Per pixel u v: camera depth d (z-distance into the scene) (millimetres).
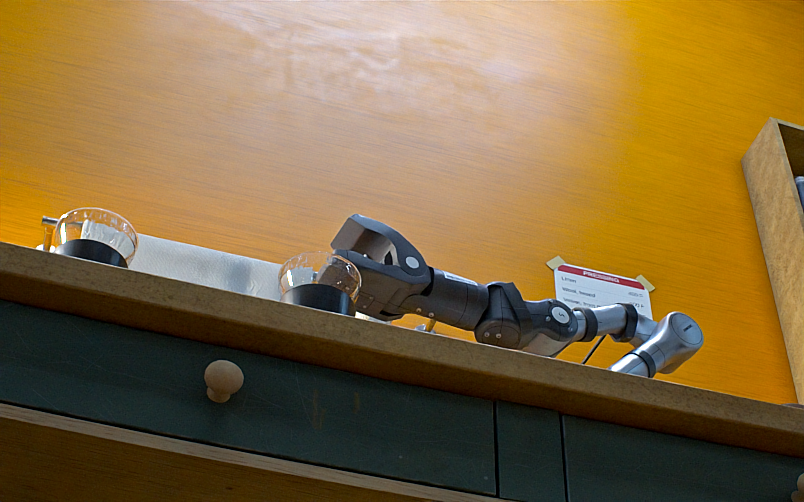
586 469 1159
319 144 2200
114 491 1090
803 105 2788
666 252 2291
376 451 1102
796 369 2162
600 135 2467
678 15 2877
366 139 2246
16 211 1891
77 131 2043
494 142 2350
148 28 2272
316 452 1082
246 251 1981
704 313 2211
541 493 1125
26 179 1940
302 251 2018
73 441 1033
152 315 1103
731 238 2378
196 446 1051
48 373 1050
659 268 2255
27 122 2022
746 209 2455
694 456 1210
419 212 2161
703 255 2318
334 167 2172
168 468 1059
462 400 1170
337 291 1271
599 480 1155
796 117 2744
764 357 2183
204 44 2288
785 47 2940
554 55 2605
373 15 2505
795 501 1207
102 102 2106
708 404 1215
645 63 2693
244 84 2247
